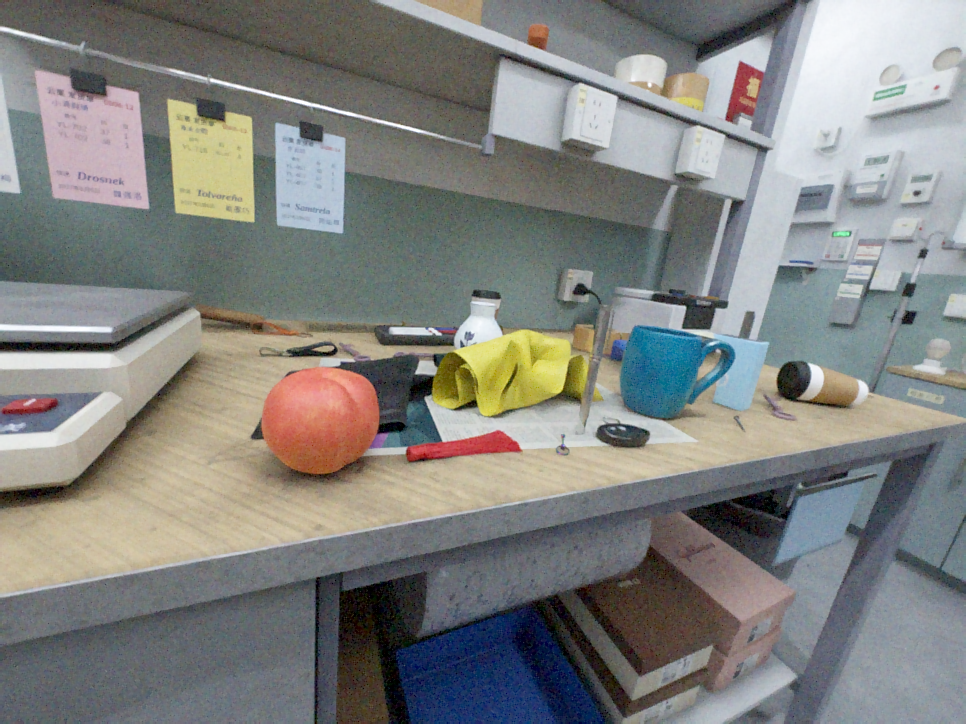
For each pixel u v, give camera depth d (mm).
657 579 798
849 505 707
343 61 708
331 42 646
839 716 917
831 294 1909
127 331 307
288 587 241
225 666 238
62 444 223
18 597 176
